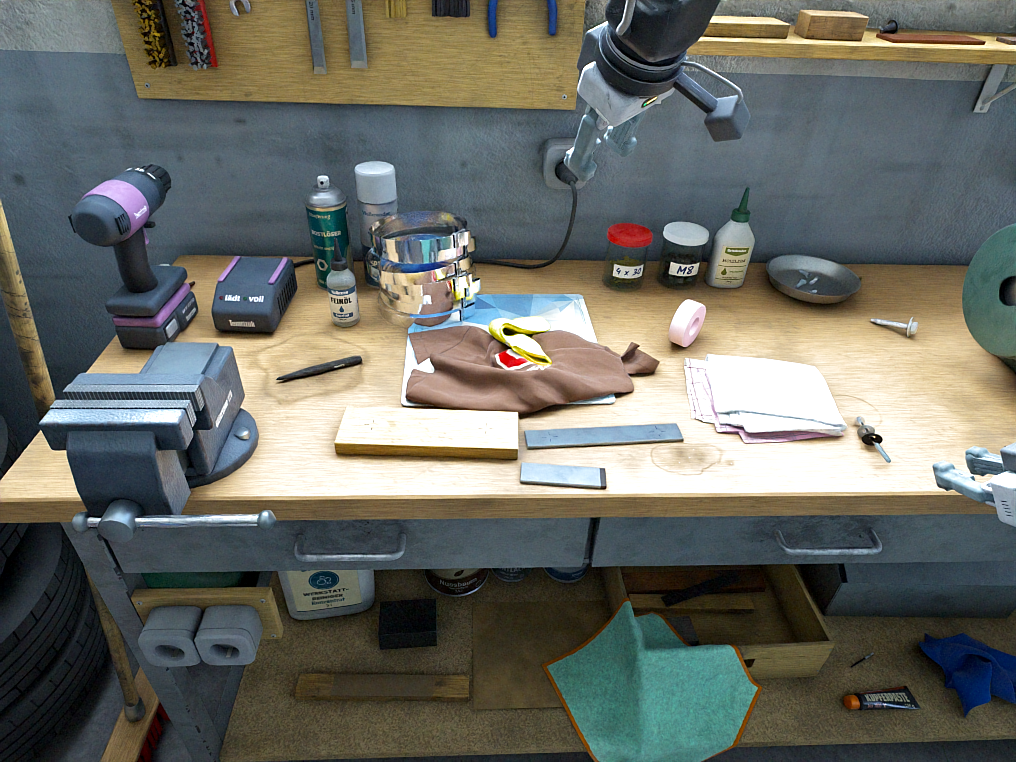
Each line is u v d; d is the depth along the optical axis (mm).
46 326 1281
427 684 1303
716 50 897
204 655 889
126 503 618
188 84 1014
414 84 1029
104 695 1441
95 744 1360
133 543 825
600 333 1028
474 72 1022
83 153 1089
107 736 1373
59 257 1196
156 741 1369
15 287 728
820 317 1092
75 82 1025
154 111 1057
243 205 1156
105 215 810
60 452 774
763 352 1001
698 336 1031
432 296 981
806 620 1385
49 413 604
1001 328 895
